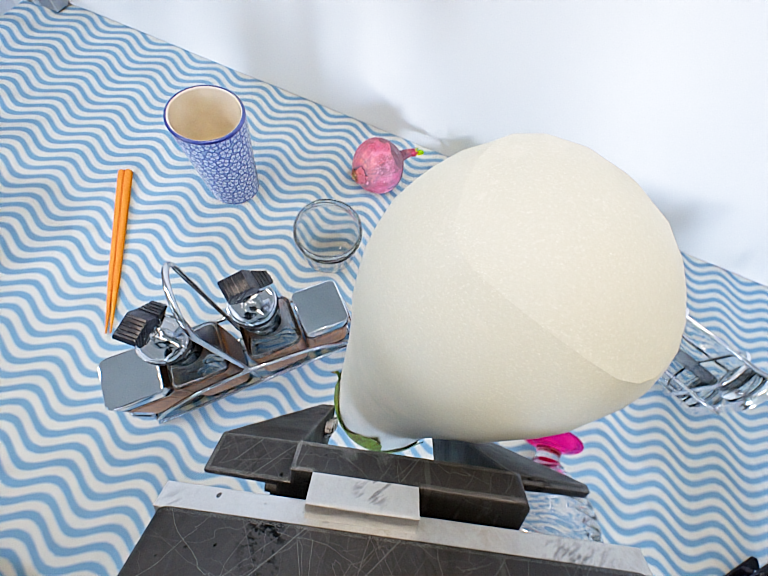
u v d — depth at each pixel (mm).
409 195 80
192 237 459
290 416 122
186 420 383
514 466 94
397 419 106
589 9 338
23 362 383
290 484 77
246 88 559
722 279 547
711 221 489
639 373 62
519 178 64
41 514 339
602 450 430
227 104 406
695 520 415
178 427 380
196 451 374
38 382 378
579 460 422
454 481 77
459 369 67
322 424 127
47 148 477
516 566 68
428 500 77
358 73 491
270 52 514
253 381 406
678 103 379
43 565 326
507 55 400
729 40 320
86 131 494
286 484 77
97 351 396
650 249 62
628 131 424
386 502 71
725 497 429
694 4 308
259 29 488
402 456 80
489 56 408
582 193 62
